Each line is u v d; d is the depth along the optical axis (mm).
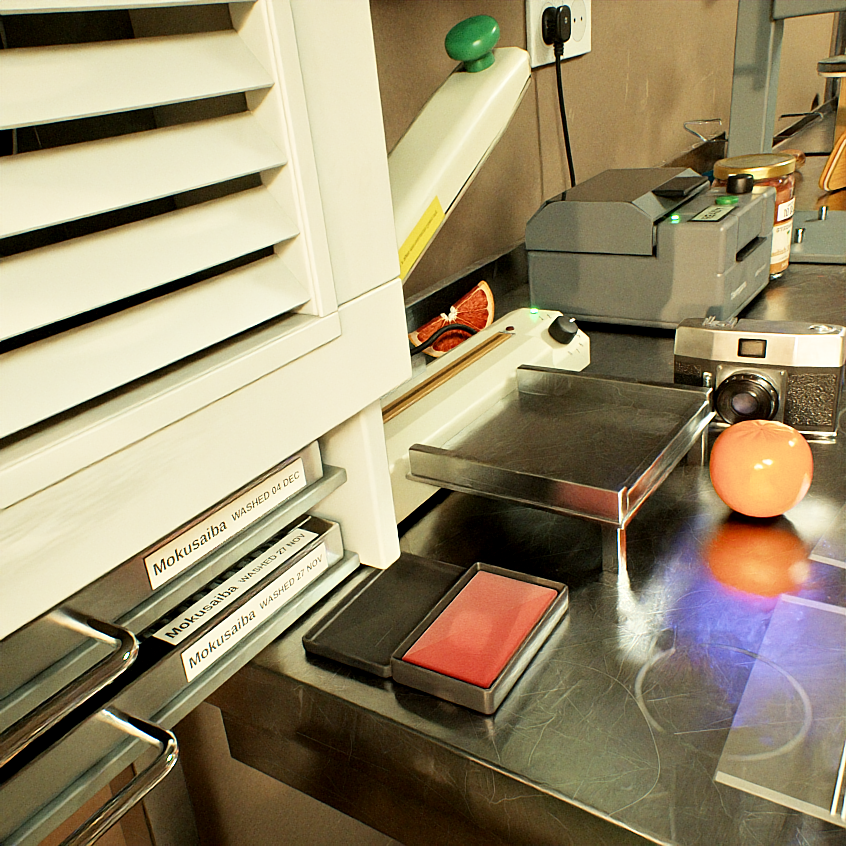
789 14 1065
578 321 990
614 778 417
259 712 529
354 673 497
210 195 320
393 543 352
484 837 557
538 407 698
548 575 562
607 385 685
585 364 851
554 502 559
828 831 385
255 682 518
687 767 419
